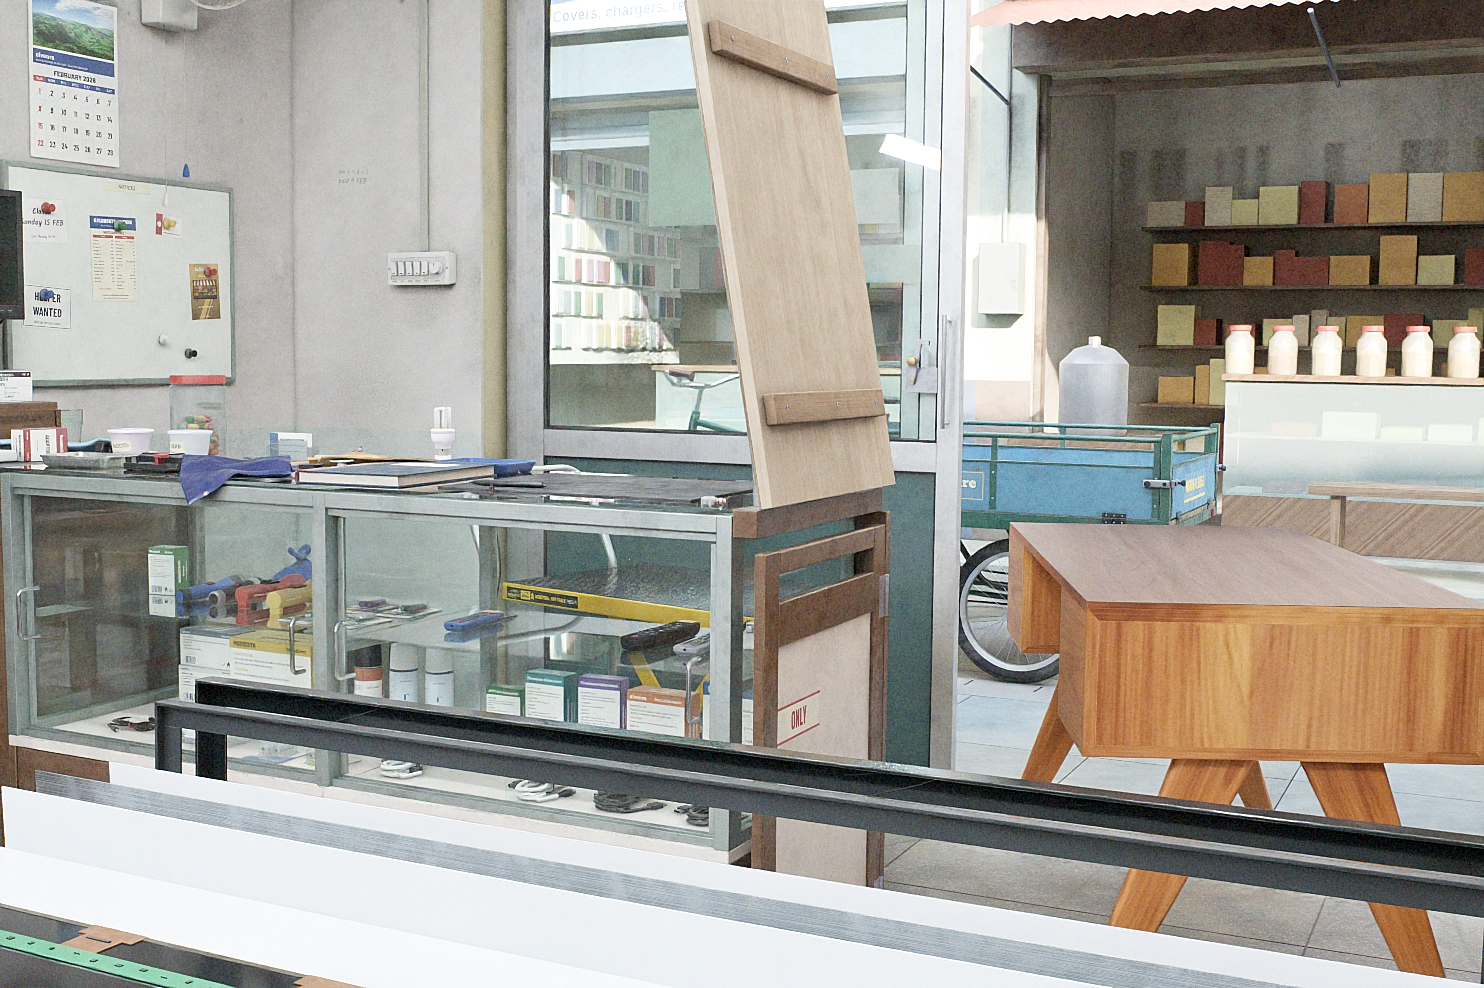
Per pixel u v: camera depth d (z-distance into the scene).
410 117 4.465
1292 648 2.606
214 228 4.376
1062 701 2.882
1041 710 5.269
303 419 4.707
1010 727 5.026
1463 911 0.872
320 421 4.680
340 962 0.942
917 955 0.834
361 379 4.604
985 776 1.044
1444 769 4.547
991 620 7.028
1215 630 2.611
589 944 0.923
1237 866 0.924
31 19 3.821
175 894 1.007
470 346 4.433
